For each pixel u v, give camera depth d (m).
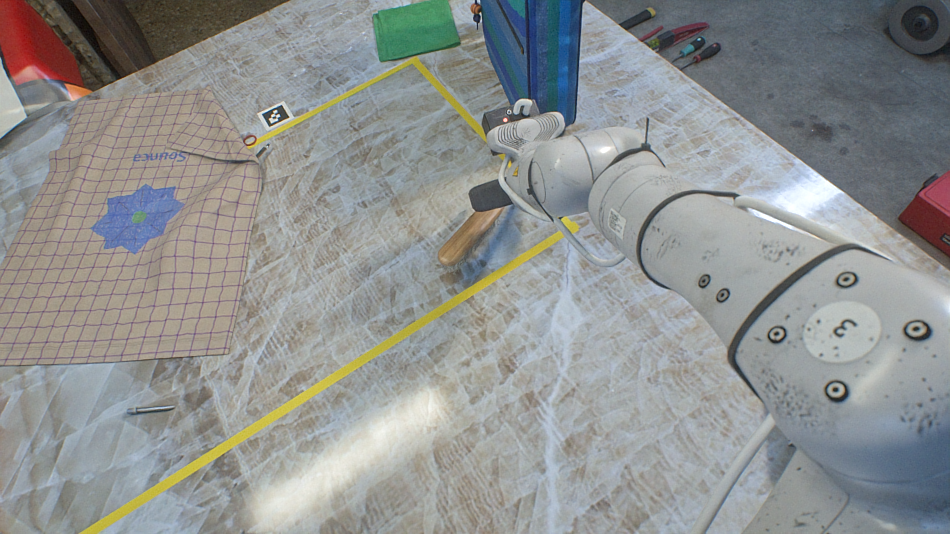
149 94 1.103
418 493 0.689
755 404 0.704
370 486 0.698
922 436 0.217
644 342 0.758
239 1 2.569
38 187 1.008
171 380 0.795
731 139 0.915
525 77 0.832
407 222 0.893
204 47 1.164
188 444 0.746
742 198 0.390
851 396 0.232
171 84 1.115
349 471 0.709
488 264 0.841
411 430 0.728
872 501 0.264
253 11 2.522
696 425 0.698
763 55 2.090
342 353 0.791
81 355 0.826
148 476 0.730
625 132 0.523
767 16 2.192
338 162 0.971
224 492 0.711
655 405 0.715
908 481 0.237
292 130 1.020
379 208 0.913
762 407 0.701
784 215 0.359
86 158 1.011
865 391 0.229
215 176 0.976
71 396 0.797
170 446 0.747
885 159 1.809
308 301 0.838
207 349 0.812
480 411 0.732
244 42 1.160
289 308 0.835
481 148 0.956
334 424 0.741
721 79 2.050
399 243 0.875
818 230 0.336
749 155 0.896
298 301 0.840
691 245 0.346
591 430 0.707
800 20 2.164
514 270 0.832
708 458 0.677
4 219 0.977
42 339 0.846
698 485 0.664
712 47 2.088
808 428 0.243
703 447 0.684
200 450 0.741
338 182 0.948
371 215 0.907
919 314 0.232
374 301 0.828
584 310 0.789
